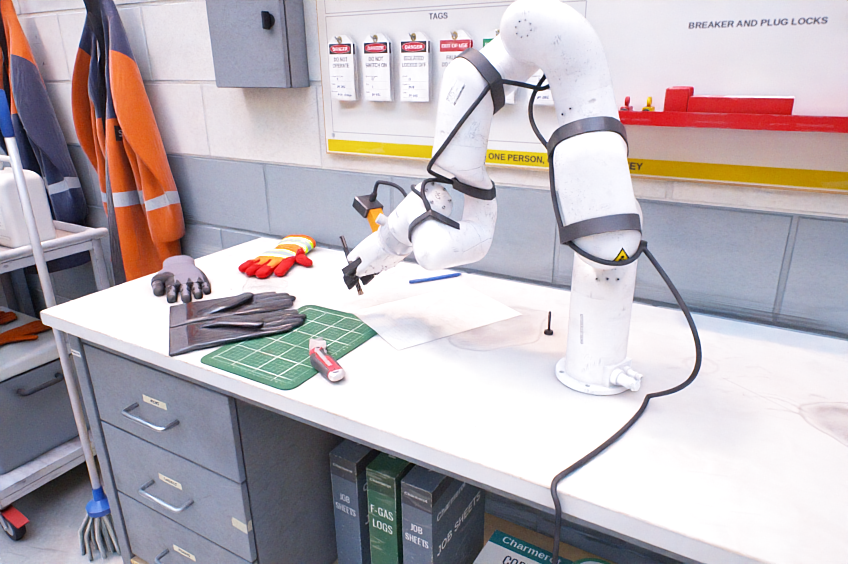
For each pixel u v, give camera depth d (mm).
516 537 1547
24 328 2046
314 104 1568
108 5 1737
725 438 813
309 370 1001
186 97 1808
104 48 1782
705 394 921
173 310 1243
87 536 1743
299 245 1611
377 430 846
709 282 1199
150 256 1991
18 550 1804
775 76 1026
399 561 1308
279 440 1215
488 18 1249
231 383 992
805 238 1090
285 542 1289
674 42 1088
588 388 921
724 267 1176
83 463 2197
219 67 1578
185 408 1156
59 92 2133
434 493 1193
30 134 2034
